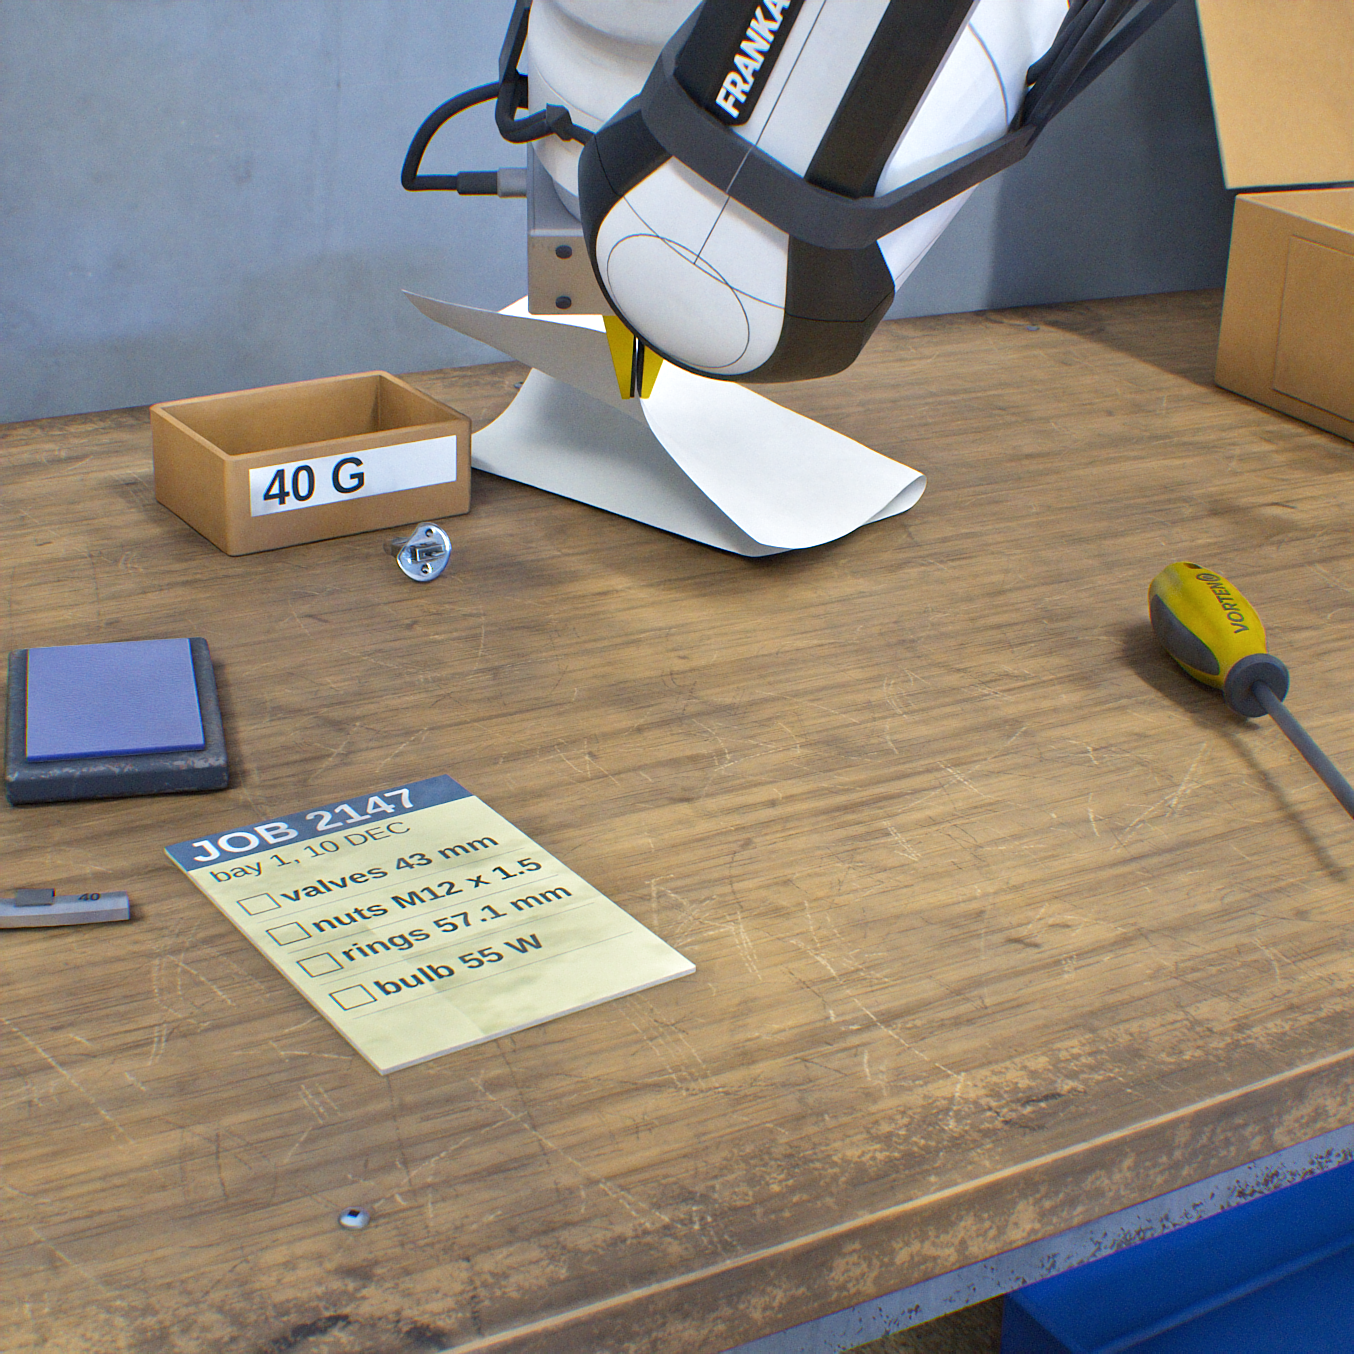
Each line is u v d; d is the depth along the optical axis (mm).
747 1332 551
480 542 985
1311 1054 631
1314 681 878
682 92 590
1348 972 673
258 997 640
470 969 655
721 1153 580
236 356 1188
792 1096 605
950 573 971
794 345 635
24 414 1142
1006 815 762
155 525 992
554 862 716
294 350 1203
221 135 1137
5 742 786
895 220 613
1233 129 1224
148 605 906
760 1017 641
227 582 932
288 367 1205
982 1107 603
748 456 1017
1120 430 1175
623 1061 618
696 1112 597
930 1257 574
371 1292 523
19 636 873
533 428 1114
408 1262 534
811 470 1014
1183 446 1154
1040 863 732
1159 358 1311
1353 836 756
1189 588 866
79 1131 576
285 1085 600
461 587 936
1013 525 1031
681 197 612
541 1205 557
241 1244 537
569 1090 604
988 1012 647
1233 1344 1452
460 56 1185
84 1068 603
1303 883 724
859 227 598
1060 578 971
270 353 1197
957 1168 577
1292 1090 625
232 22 1117
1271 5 1239
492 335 981
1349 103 1266
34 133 1090
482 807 749
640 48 705
